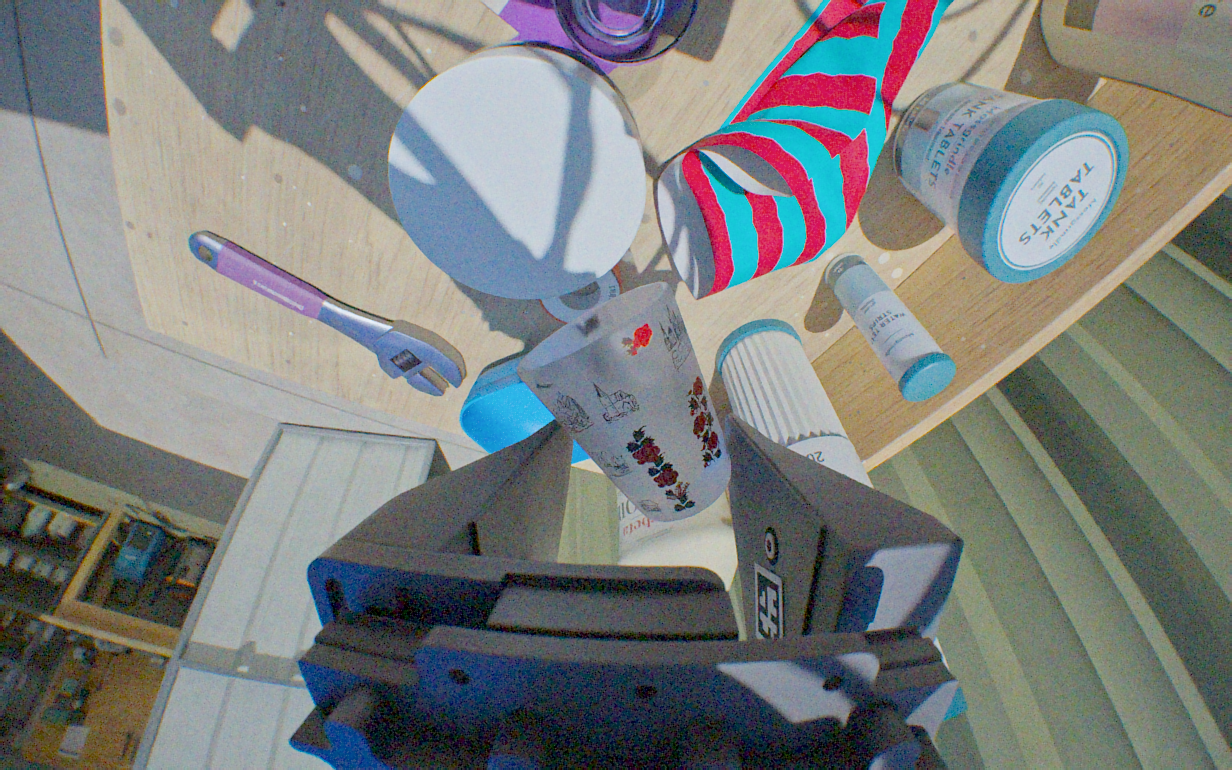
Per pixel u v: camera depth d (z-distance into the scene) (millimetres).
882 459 264
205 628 967
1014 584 255
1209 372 182
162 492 1924
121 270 950
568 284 142
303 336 260
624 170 114
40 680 1411
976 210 149
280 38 138
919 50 156
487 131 102
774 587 79
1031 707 206
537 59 91
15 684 1173
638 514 288
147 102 138
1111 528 212
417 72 162
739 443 111
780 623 74
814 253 222
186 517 2171
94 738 1438
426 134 100
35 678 1395
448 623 52
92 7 491
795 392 249
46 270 871
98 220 823
